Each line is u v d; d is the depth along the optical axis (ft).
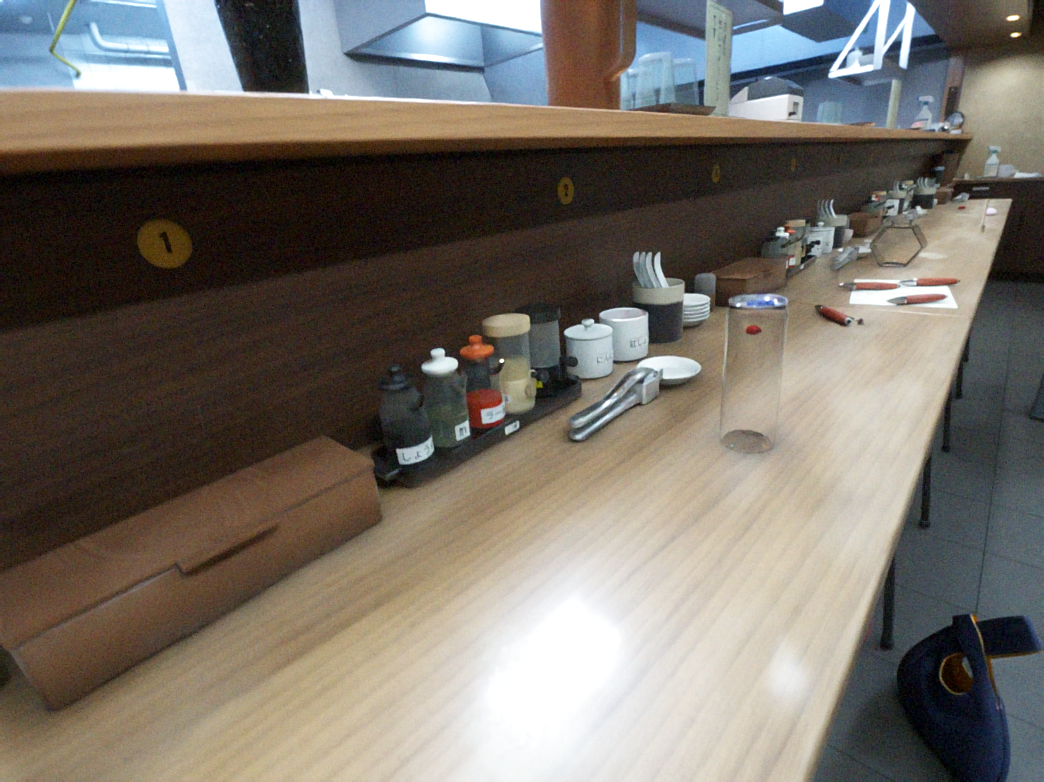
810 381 2.297
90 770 0.934
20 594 1.101
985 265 4.138
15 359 1.272
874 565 1.243
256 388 1.734
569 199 2.725
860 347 2.639
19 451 1.311
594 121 2.120
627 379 2.167
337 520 1.475
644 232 3.348
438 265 2.195
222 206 1.551
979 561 4.901
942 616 4.367
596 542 1.422
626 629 1.139
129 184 1.374
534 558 1.385
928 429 1.818
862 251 4.960
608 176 2.949
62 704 1.056
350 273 1.906
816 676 0.990
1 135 0.900
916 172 11.083
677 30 5.551
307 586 1.357
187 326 1.545
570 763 0.884
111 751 0.968
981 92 14.489
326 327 1.878
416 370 2.218
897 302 3.265
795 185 5.356
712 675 1.015
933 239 5.503
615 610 1.193
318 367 1.886
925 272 4.084
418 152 2.002
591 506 1.580
